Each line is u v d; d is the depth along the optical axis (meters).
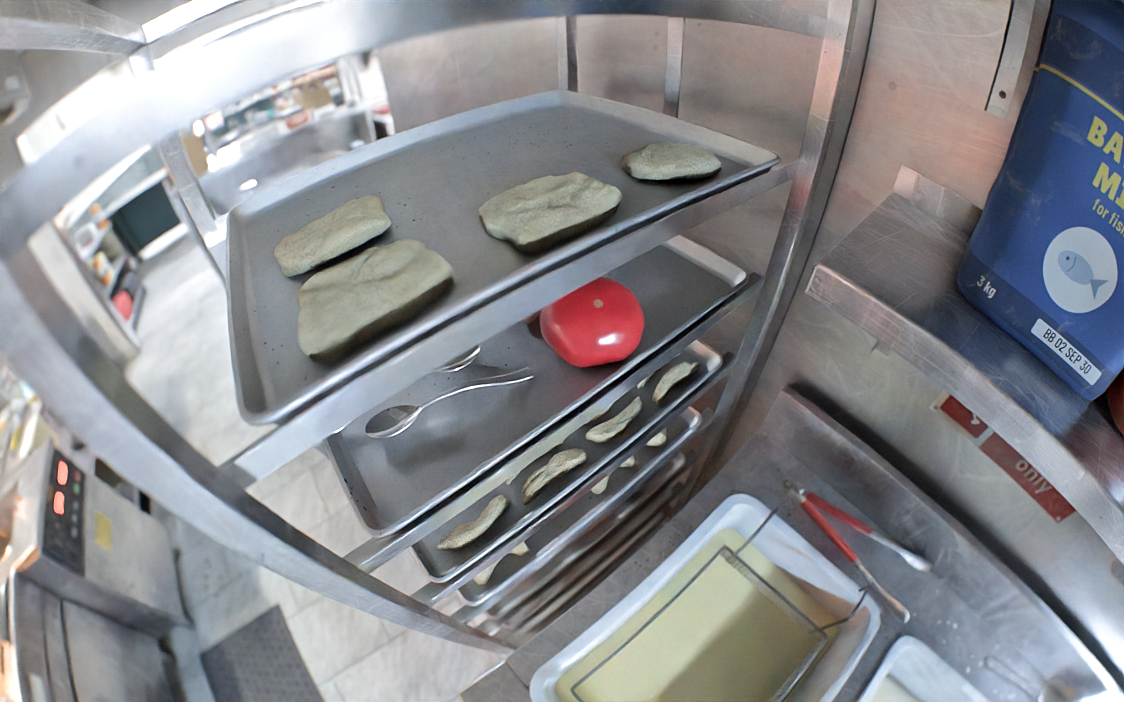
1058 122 0.114
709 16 0.196
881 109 0.332
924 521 0.485
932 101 0.278
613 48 0.566
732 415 0.830
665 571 0.563
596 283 0.418
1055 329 0.176
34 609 0.364
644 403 0.612
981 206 0.291
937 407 0.440
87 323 1.778
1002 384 0.184
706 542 0.656
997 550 0.404
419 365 0.219
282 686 1.007
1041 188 0.148
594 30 0.568
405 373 0.216
